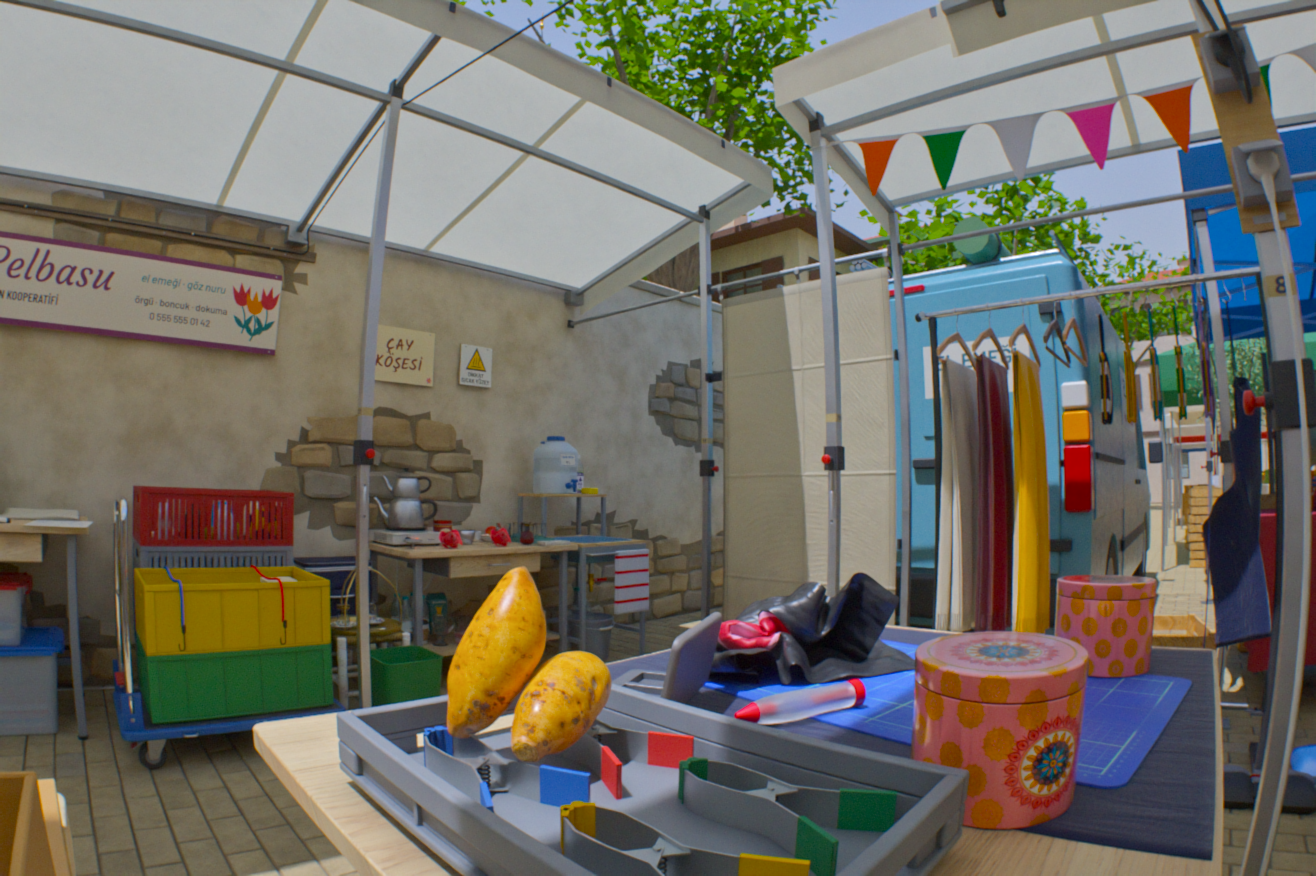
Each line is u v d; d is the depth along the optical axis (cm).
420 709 42.8
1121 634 55.3
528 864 24.3
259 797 159.1
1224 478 187.8
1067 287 254.5
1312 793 107.7
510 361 384.3
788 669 63.2
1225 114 61.7
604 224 348.8
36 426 215.4
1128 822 29.0
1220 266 323.9
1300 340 56.6
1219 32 55.2
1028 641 38.4
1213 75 59.8
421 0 188.2
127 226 241.9
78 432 227.8
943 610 204.2
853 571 272.0
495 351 377.4
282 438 291.6
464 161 278.3
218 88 204.3
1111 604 56.2
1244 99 55.5
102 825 125.0
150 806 140.7
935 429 222.7
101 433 234.6
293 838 140.2
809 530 289.0
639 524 448.3
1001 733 32.2
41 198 216.2
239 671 184.8
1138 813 29.7
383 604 321.4
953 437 206.3
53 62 165.0
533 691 39.0
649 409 461.4
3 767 137.6
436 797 29.8
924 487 294.9
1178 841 25.6
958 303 287.6
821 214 224.1
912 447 300.7
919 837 25.6
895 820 31.9
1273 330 59.2
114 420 238.8
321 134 243.3
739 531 314.6
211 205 263.8
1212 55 59.5
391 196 292.5
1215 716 41.2
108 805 135.3
